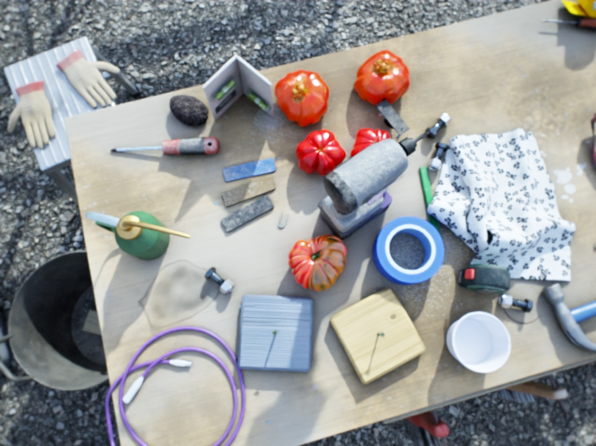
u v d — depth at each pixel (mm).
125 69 1812
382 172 614
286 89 854
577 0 953
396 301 799
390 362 776
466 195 840
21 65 1369
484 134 884
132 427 772
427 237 805
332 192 624
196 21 1865
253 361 775
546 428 1523
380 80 861
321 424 775
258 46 1834
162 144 862
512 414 1531
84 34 1841
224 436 765
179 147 858
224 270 833
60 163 1305
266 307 795
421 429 957
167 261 836
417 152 888
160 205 860
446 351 804
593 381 1559
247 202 863
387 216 859
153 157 882
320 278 784
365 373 772
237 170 874
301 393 786
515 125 903
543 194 864
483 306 822
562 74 929
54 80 1357
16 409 1526
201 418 776
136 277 829
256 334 785
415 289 828
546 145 894
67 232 1664
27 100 1322
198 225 852
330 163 834
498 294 827
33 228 1662
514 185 867
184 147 856
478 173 834
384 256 795
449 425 1522
